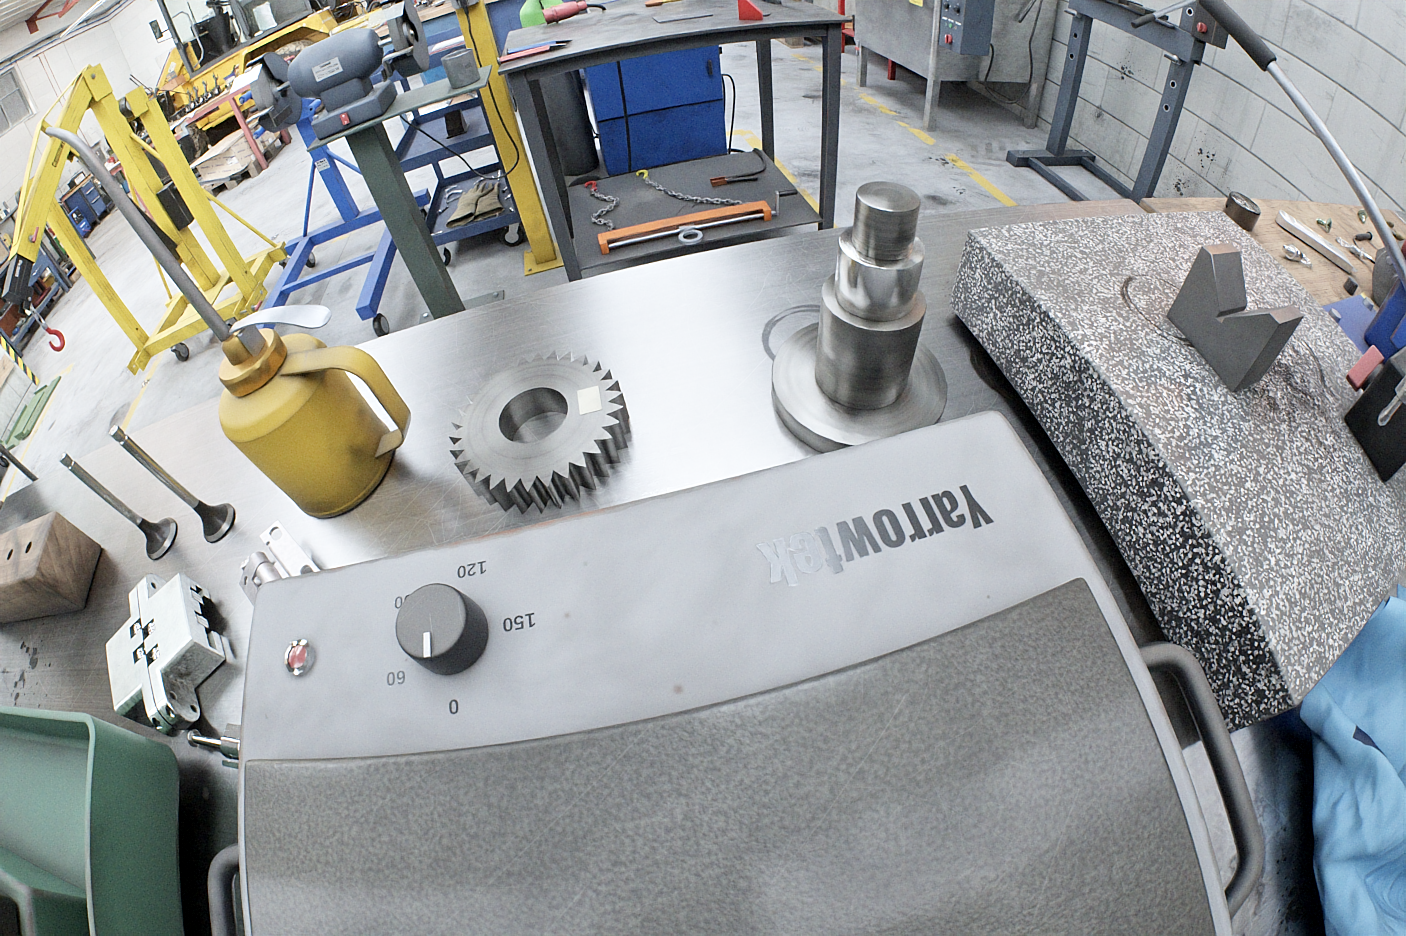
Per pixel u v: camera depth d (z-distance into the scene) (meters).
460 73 1.138
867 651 0.151
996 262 0.272
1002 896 0.093
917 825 0.109
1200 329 0.207
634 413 0.318
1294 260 0.352
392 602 0.179
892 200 0.207
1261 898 0.097
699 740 0.131
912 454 0.191
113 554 0.302
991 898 0.093
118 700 0.199
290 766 0.131
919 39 2.181
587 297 0.392
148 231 0.173
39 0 2.941
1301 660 0.115
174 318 2.146
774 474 0.194
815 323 0.326
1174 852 0.084
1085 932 0.080
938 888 0.098
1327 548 0.135
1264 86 1.048
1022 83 2.490
